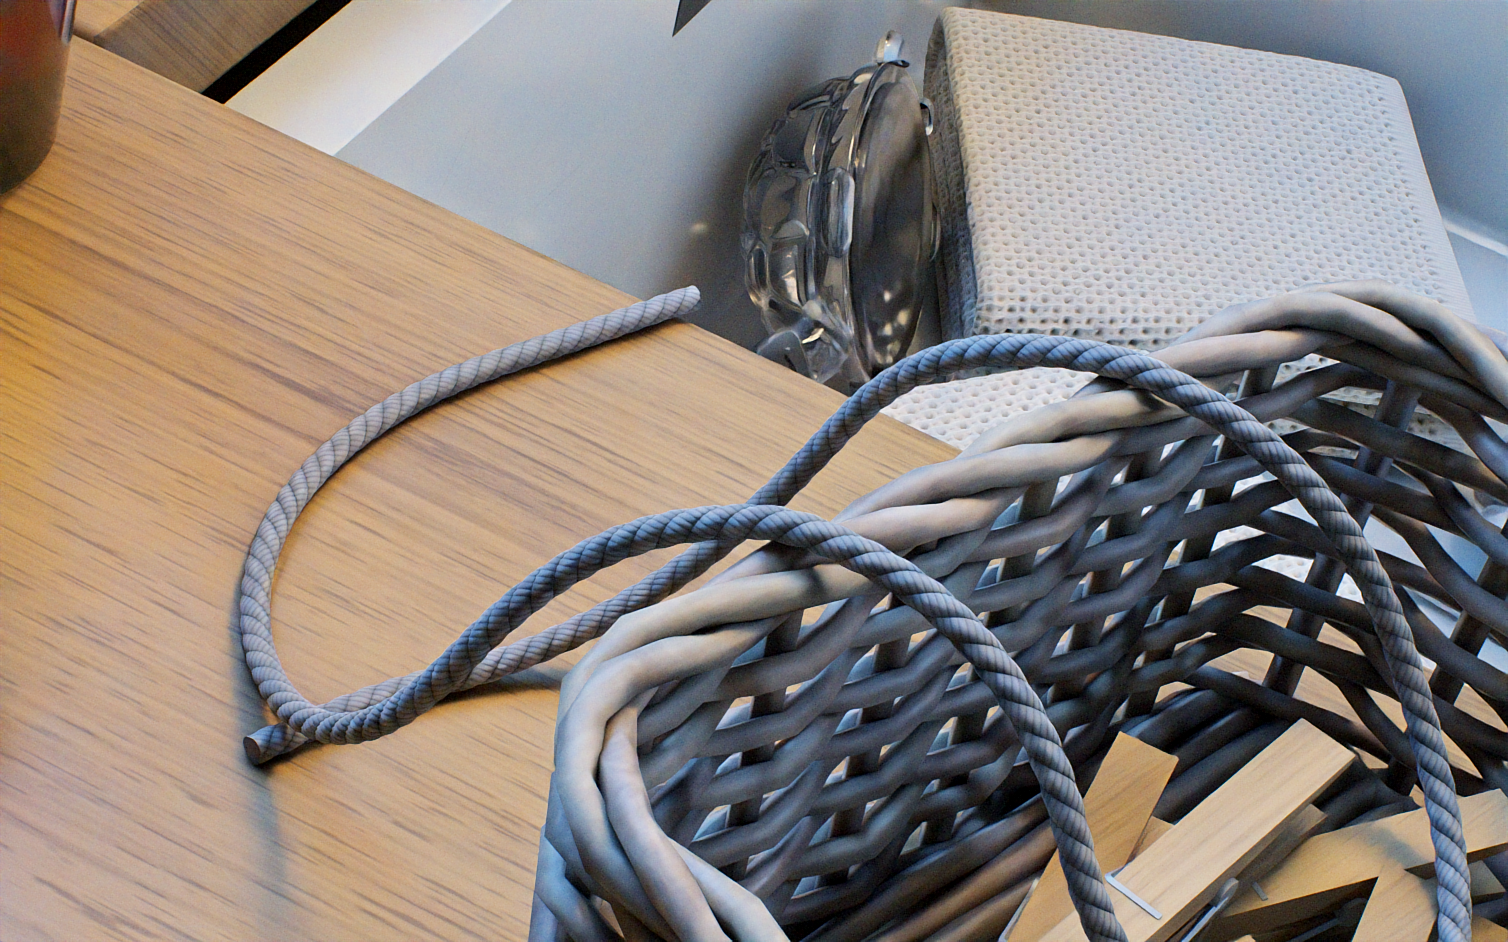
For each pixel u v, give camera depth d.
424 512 0.573
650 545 0.455
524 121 0.822
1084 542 0.508
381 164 0.746
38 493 0.556
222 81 1.070
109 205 0.619
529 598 0.466
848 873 0.515
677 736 0.444
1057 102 1.091
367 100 0.734
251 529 0.560
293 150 0.643
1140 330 1.016
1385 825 0.508
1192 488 0.524
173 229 0.617
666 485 0.591
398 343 0.606
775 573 0.445
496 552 0.569
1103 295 1.019
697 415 0.608
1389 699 0.588
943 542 0.471
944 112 1.102
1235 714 0.567
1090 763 0.552
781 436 0.608
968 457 0.472
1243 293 1.032
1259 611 0.599
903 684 0.482
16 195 0.615
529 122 0.826
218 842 0.506
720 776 0.465
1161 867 0.471
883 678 0.480
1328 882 0.496
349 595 0.553
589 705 0.417
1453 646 0.540
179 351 0.591
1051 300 1.013
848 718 0.495
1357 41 1.162
